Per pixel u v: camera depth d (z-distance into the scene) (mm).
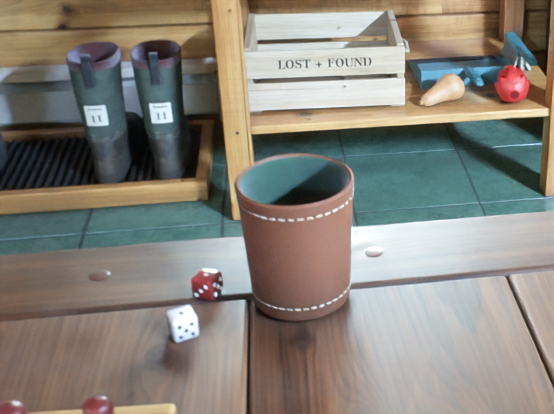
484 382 546
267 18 2372
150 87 2174
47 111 2536
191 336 575
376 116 2185
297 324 593
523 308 615
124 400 525
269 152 2546
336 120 2159
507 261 665
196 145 2511
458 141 2633
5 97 2498
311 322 595
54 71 2513
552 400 533
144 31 2556
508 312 609
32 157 2404
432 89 2240
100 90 2162
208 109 2623
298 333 585
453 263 661
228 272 645
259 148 2567
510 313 608
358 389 538
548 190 2338
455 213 2260
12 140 2501
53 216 2209
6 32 2490
